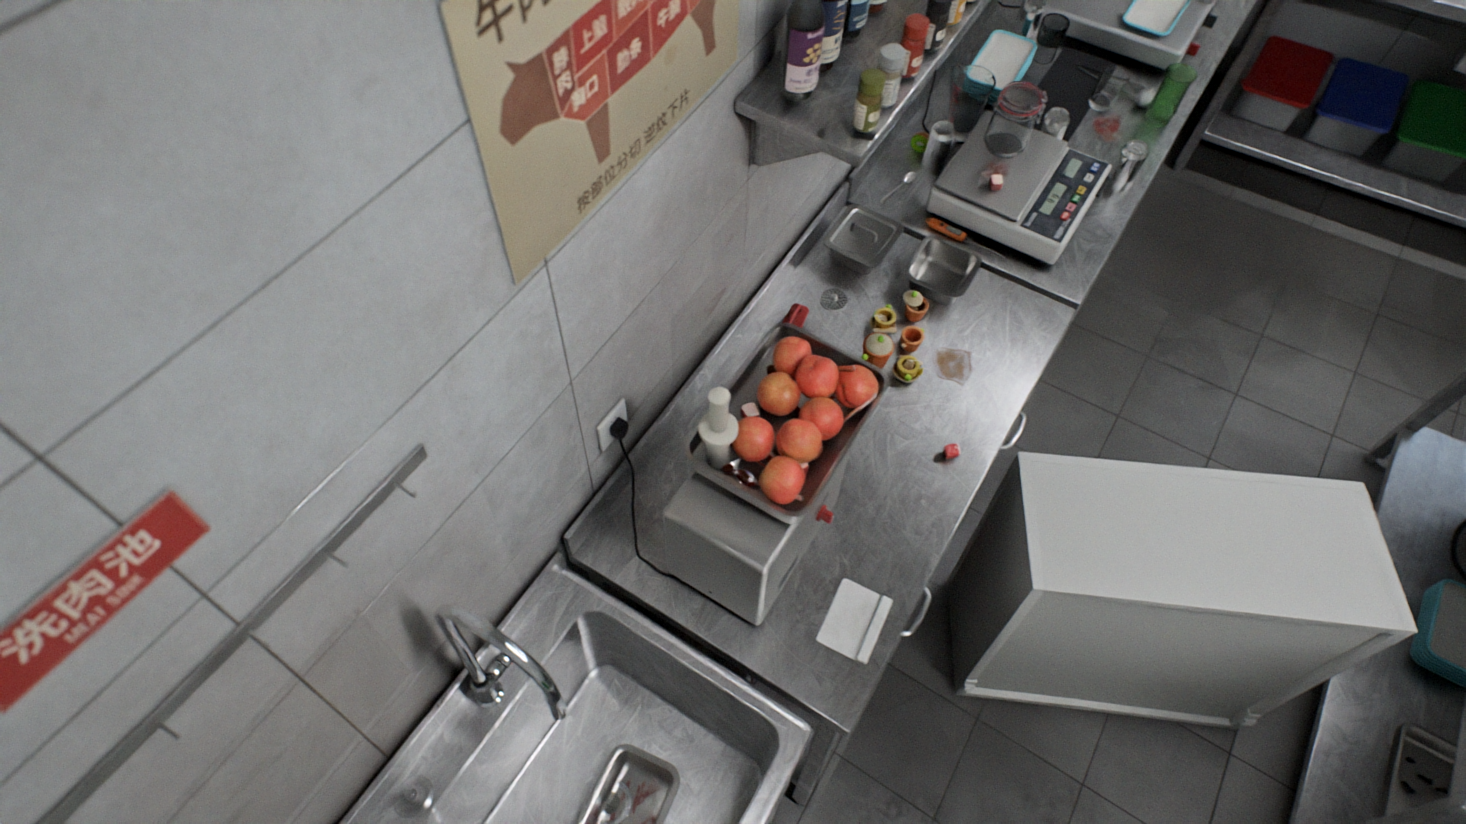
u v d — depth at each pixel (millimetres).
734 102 1698
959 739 2639
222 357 949
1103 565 2103
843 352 1826
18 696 942
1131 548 2129
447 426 1354
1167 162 3936
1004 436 2172
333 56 901
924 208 2560
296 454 1107
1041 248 2419
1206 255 3665
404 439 1277
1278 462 3177
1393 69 3916
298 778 1474
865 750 2610
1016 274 2443
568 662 1977
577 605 1917
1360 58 3943
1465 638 2596
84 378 839
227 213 879
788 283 2398
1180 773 2627
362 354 1122
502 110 1132
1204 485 2226
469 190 1153
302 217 952
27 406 809
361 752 1612
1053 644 2368
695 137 1623
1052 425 3219
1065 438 3192
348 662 1432
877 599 1938
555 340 1513
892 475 2102
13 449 818
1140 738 2670
